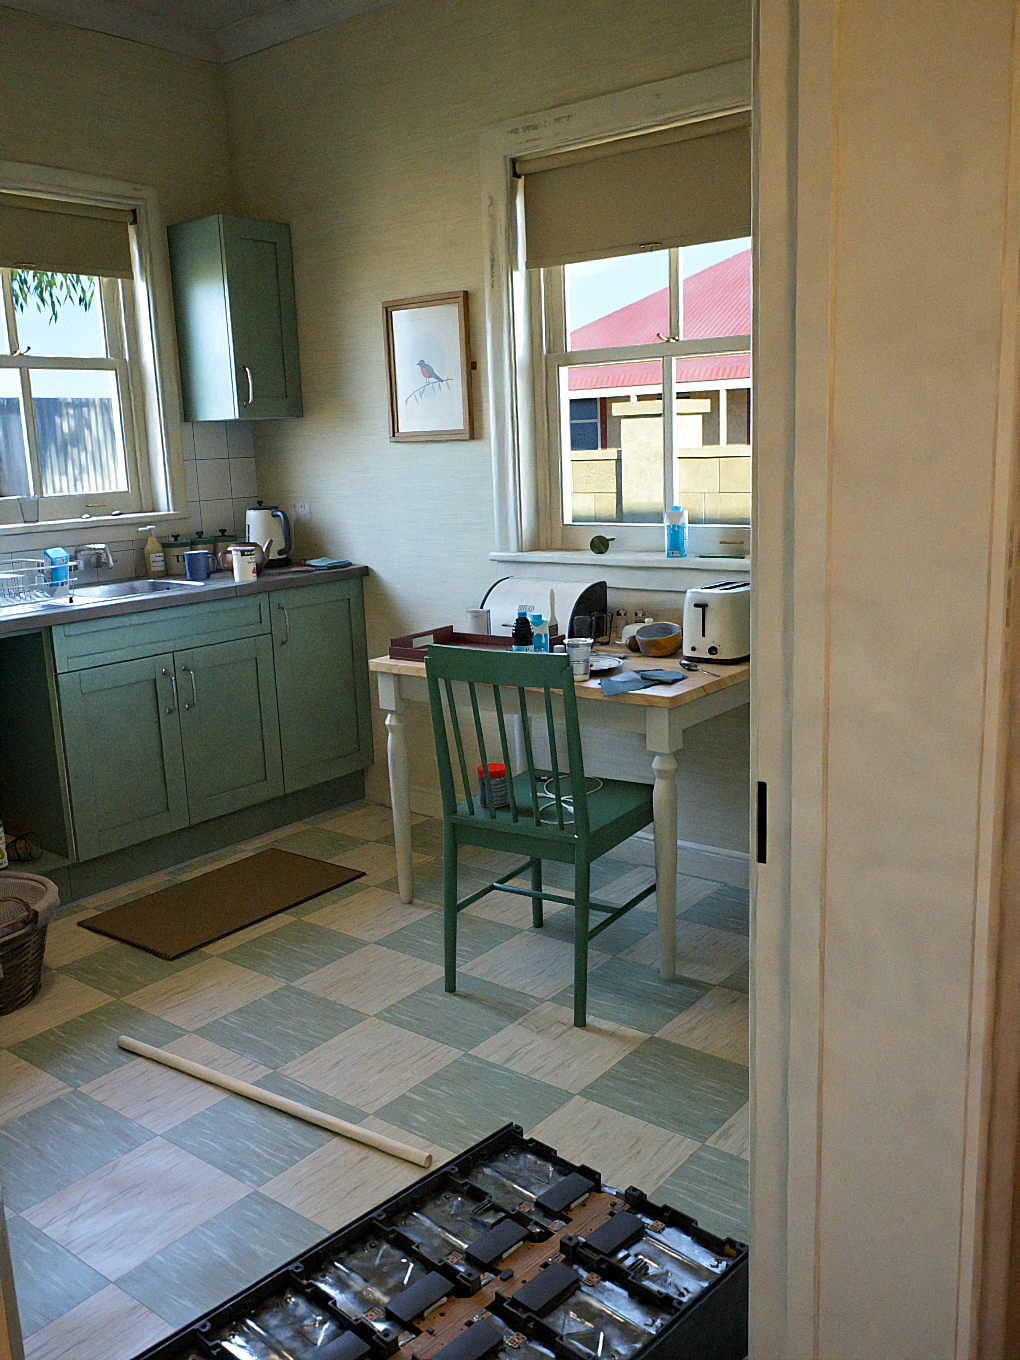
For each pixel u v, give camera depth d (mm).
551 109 3440
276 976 3040
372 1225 1835
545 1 3406
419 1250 1761
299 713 4139
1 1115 2446
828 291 952
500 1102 2421
